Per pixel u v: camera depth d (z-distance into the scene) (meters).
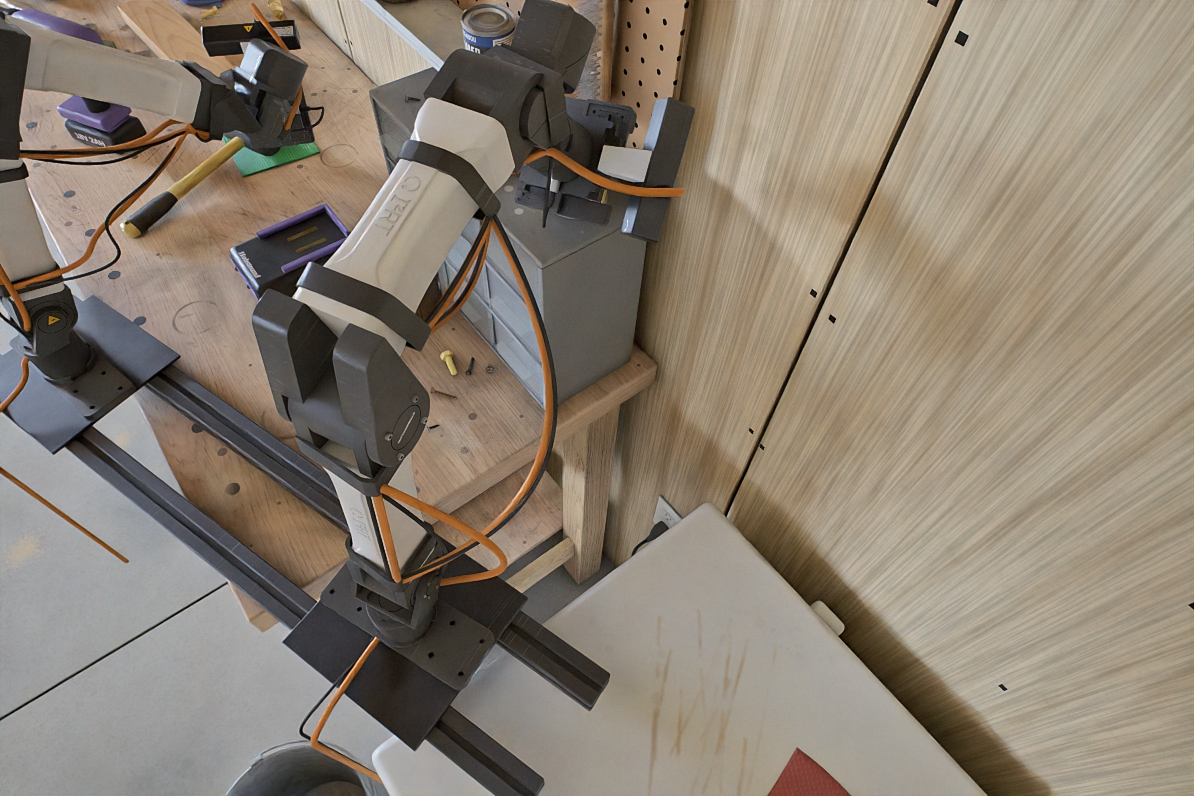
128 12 1.507
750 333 0.859
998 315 0.576
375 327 0.448
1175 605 0.579
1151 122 0.427
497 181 0.527
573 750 0.816
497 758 0.736
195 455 0.966
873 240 0.639
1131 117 0.434
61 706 1.603
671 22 0.671
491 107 0.508
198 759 1.554
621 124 0.677
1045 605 0.694
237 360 1.057
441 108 0.502
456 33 0.943
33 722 1.583
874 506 0.834
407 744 0.735
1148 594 0.594
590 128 0.673
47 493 1.891
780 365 0.843
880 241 0.633
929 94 0.529
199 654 1.677
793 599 0.926
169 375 0.989
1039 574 0.680
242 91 0.923
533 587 1.798
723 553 0.958
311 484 0.911
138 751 1.558
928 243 0.595
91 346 0.992
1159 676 0.627
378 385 0.453
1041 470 0.618
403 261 0.465
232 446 0.943
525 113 0.515
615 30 0.741
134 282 1.135
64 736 1.569
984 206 0.539
